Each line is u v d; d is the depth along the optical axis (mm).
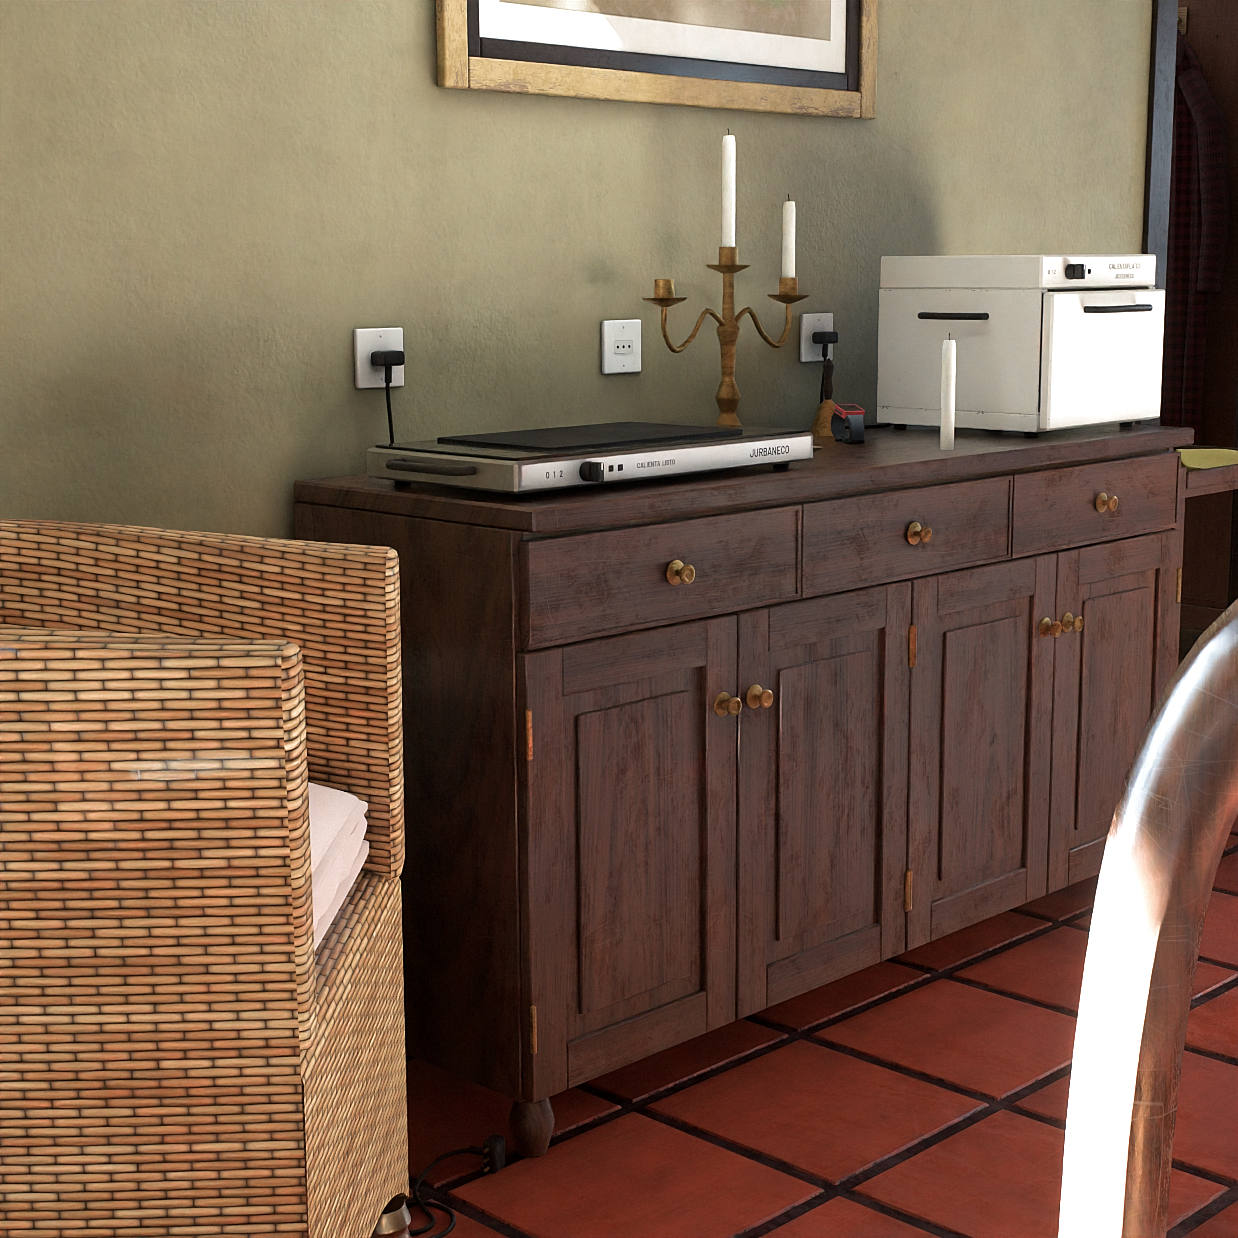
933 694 3062
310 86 2702
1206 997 3164
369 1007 2044
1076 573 3313
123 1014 1683
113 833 1645
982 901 3227
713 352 3338
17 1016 1682
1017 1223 2418
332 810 2035
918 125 3661
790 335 3474
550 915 2522
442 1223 2426
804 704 2843
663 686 2635
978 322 3329
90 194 2488
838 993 3178
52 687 1614
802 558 2798
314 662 2178
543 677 2464
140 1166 1714
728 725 2725
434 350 2909
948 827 3138
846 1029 3029
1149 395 3475
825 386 3393
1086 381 3326
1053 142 3977
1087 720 3398
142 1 2508
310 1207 1736
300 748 1659
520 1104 2590
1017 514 3173
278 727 1629
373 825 2194
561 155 3042
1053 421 3269
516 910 2510
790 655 2817
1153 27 4178
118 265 2527
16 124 2408
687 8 3186
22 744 1625
